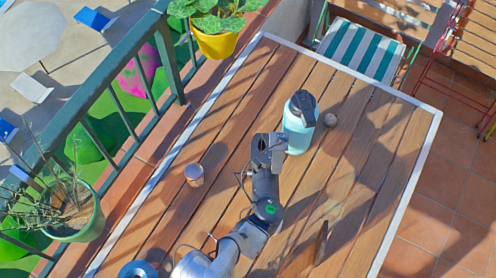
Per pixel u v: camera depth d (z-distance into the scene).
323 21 2.247
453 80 2.302
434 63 2.352
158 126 1.408
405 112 1.339
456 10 2.001
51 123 0.894
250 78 1.381
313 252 1.129
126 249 1.116
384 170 1.245
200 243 1.132
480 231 1.901
